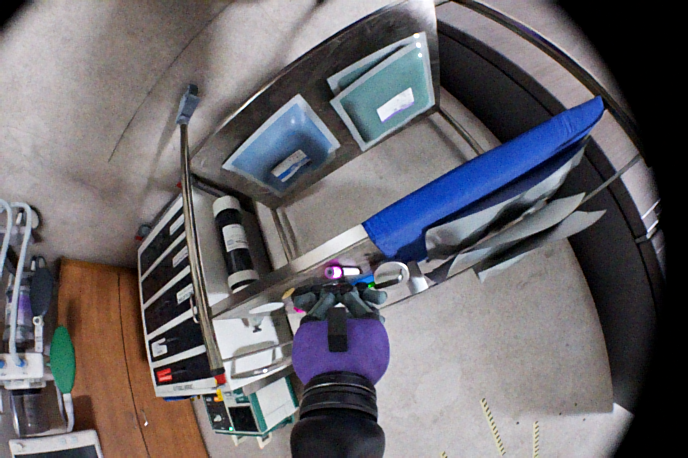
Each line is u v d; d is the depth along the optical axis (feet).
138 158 2.596
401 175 2.262
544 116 1.000
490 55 1.124
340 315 0.538
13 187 1.741
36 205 2.236
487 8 0.477
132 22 1.091
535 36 0.364
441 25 1.361
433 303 1.939
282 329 3.257
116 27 1.055
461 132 1.700
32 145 1.522
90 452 1.792
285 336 3.235
